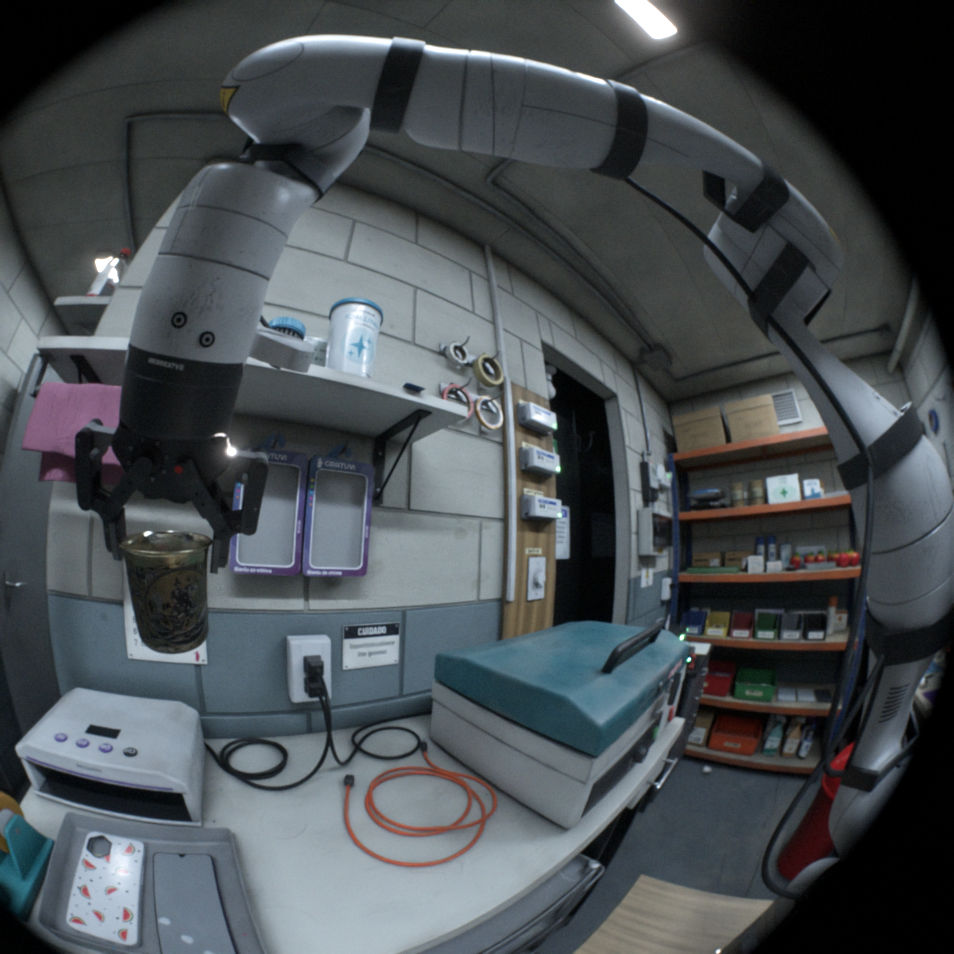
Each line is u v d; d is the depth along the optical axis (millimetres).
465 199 720
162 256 97
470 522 752
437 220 823
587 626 629
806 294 55
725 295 741
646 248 720
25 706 564
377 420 556
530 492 850
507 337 901
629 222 638
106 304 390
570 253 872
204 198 84
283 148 93
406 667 640
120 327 399
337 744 495
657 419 1628
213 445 177
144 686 389
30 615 799
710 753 940
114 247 651
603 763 265
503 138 82
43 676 800
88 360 270
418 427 584
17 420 663
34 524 898
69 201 322
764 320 87
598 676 351
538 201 675
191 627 195
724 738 923
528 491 846
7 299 411
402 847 252
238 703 471
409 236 757
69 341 229
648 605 1317
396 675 627
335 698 560
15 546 725
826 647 519
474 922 133
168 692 410
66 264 590
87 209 409
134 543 199
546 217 735
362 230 678
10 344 553
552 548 883
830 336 469
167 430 138
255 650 501
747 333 875
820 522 809
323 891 169
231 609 493
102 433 143
